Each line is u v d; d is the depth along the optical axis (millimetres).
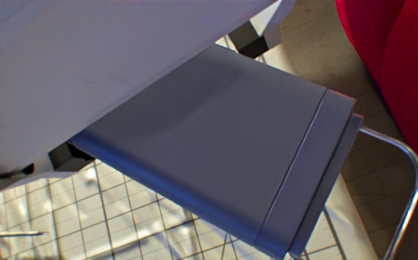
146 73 75
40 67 57
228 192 93
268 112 96
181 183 97
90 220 317
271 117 95
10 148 76
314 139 91
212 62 103
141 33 62
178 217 296
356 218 263
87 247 311
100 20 54
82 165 135
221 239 282
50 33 52
